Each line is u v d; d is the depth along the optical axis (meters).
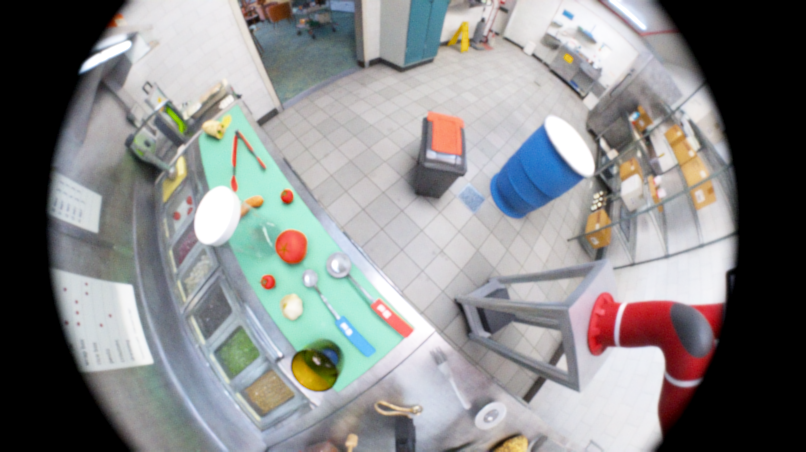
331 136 1.552
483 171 1.520
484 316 0.947
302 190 0.390
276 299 0.317
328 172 1.435
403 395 0.273
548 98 2.191
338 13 3.157
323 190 1.385
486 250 1.306
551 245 1.346
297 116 1.634
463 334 1.117
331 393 0.266
